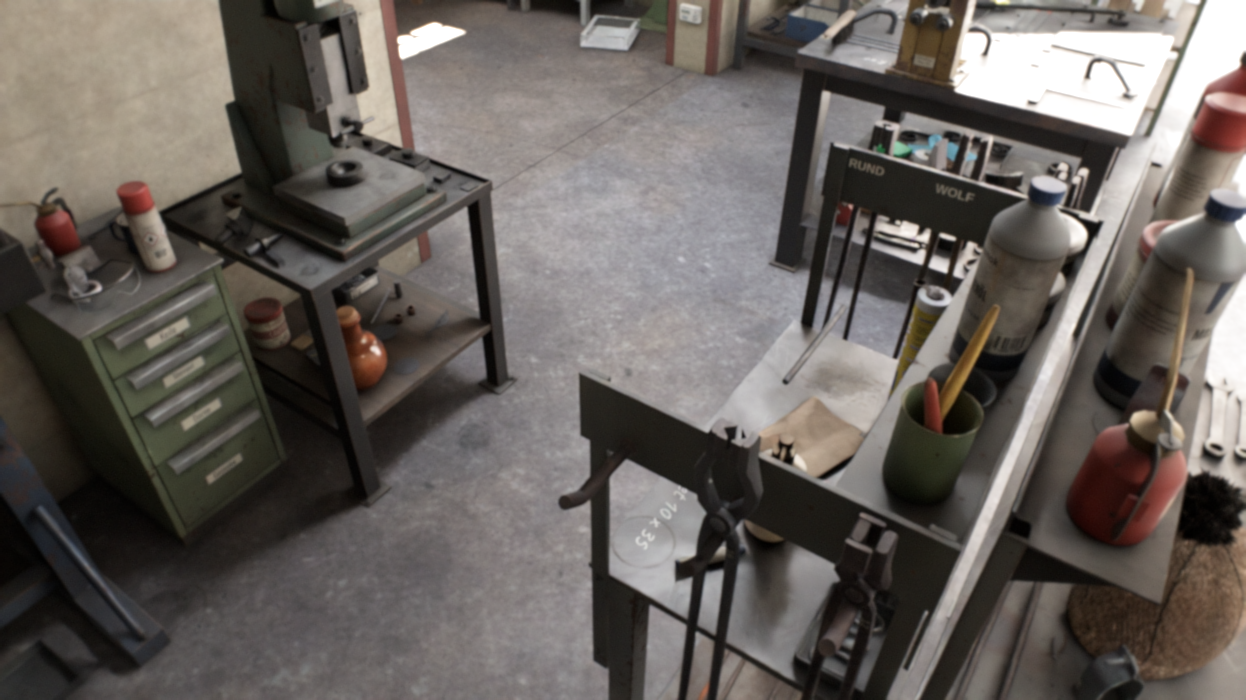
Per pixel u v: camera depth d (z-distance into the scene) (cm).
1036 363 98.9
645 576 112.1
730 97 441.7
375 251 196.6
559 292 305.8
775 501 82.9
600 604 116.4
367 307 254.3
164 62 208.5
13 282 138.4
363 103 267.0
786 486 80.8
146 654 190.8
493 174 373.9
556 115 422.1
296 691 187.4
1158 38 283.5
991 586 79.1
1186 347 80.5
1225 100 100.4
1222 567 90.2
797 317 295.8
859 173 133.3
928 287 126.4
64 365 189.7
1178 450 64.2
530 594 207.9
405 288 262.1
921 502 81.9
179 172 223.1
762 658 103.0
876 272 317.9
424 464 240.7
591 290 306.9
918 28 244.5
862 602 75.0
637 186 366.8
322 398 224.2
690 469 87.9
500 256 323.4
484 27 520.7
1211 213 74.9
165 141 216.5
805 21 443.9
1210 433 131.3
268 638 197.4
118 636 190.4
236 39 191.1
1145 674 98.4
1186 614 92.0
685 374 271.9
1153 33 287.4
